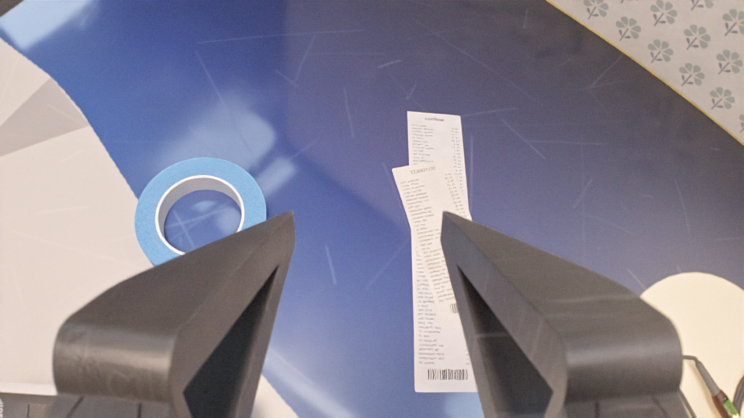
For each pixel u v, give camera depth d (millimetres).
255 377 114
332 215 511
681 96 645
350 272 488
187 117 541
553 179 559
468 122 578
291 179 523
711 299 517
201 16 605
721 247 548
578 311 79
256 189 487
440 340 469
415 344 465
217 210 499
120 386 71
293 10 623
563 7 678
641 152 592
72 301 444
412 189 532
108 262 464
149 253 448
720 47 559
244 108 553
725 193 583
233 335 116
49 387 360
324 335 460
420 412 439
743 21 516
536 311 81
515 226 528
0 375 405
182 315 79
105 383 71
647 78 649
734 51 549
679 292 517
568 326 74
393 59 605
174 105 545
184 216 493
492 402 105
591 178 566
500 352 113
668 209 561
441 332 472
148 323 75
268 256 121
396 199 526
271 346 450
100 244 470
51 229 470
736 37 535
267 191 514
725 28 538
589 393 70
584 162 574
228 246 112
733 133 625
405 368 455
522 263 101
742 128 610
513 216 533
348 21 624
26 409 348
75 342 71
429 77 600
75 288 449
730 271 536
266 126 546
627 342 71
